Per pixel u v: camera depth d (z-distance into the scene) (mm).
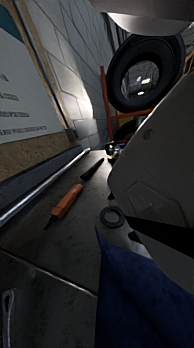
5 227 244
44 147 471
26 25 361
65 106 654
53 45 546
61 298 127
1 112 310
